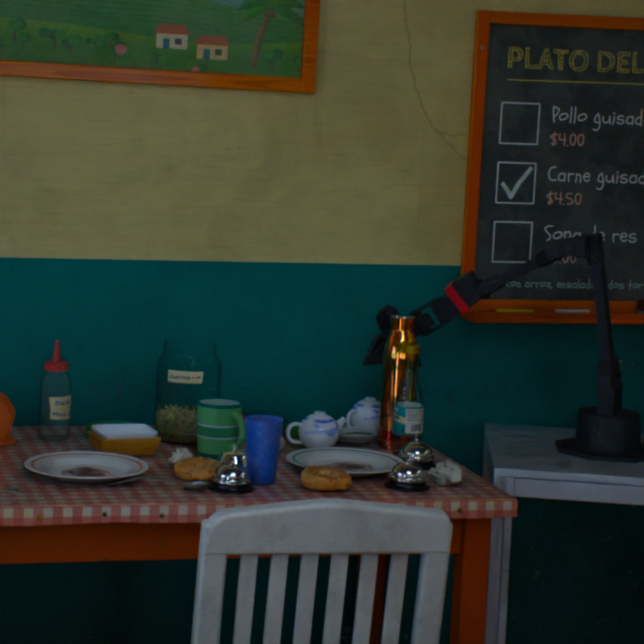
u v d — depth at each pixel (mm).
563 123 4245
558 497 3716
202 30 4011
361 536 3069
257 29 4042
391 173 4162
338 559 3087
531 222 4250
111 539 3391
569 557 4378
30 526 3351
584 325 4324
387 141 4151
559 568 4374
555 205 4262
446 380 4250
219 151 4054
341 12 4091
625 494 3706
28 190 3955
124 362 4050
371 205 4158
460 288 4001
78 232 3992
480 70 4171
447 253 4217
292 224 4115
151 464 3667
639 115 4291
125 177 4006
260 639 4200
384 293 4188
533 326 4291
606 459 3838
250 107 4061
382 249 4176
